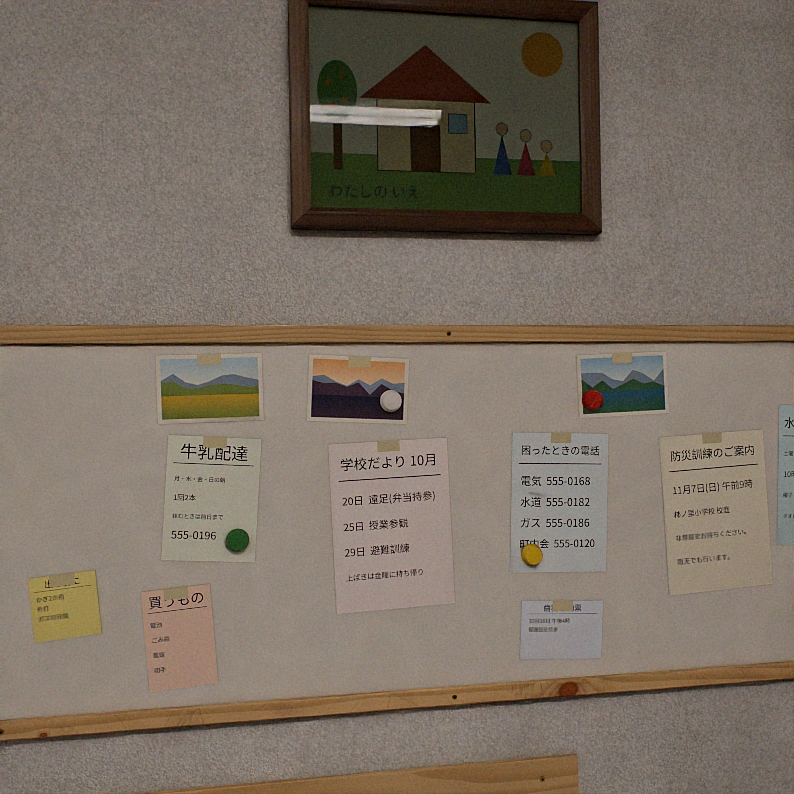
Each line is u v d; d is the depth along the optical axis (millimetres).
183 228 922
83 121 905
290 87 923
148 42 917
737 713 1030
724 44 1033
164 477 909
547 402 983
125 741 909
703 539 1014
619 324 1007
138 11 915
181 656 910
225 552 918
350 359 942
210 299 926
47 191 898
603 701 1001
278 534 930
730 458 1020
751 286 1037
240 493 921
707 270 1027
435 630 959
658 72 1018
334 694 939
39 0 898
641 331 996
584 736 997
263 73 938
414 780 952
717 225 1030
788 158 1046
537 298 990
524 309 987
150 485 907
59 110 901
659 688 998
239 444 921
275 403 930
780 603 1032
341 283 951
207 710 909
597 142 981
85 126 905
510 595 974
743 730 1032
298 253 943
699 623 1014
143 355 906
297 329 927
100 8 909
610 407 994
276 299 939
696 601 1014
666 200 1019
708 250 1027
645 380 1002
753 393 1028
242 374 922
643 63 1014
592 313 1002
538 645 978
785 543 1032
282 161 941
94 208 906
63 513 892
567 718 993
